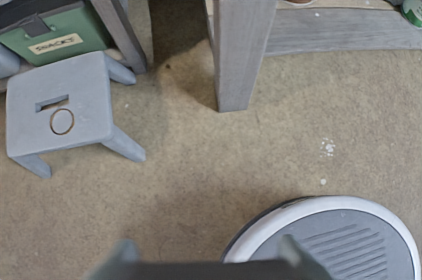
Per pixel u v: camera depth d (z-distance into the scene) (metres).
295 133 0.883
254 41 0.508
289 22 0.756
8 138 0.694
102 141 0.701
